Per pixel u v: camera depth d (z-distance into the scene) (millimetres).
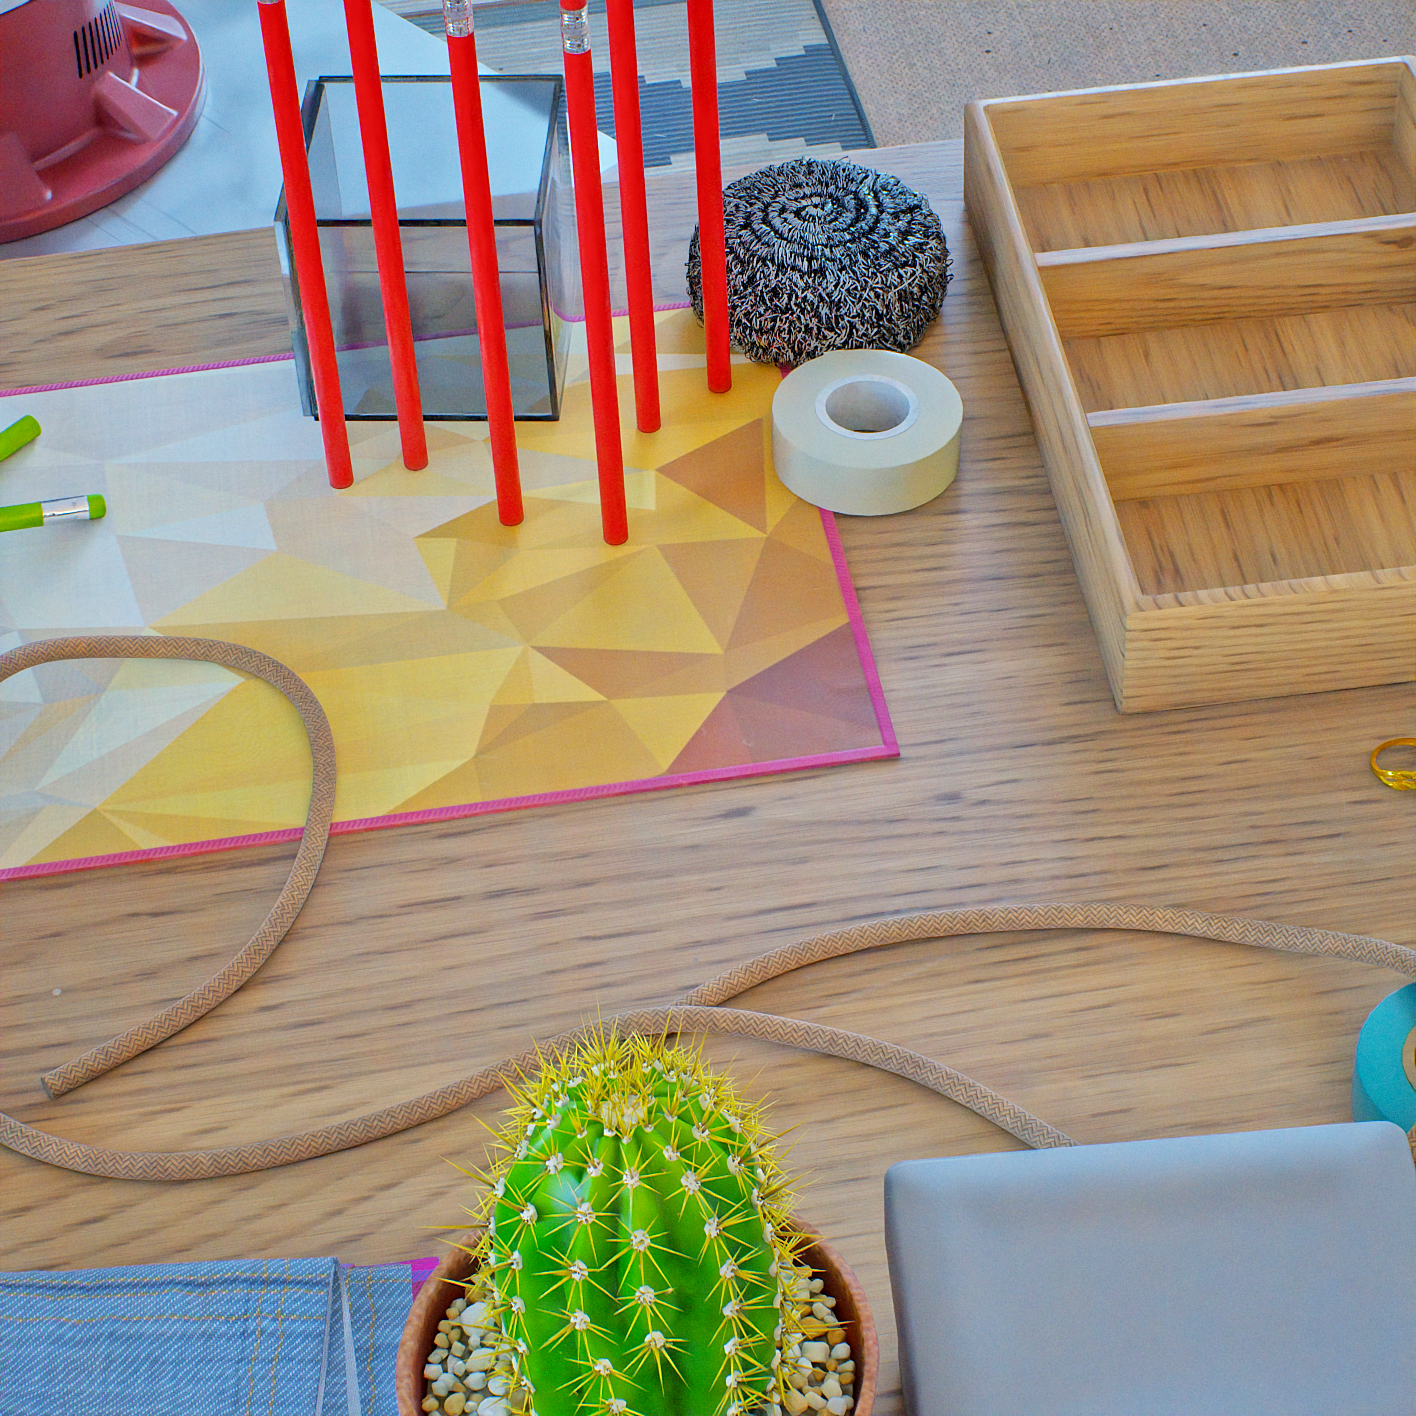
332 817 973
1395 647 985
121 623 1034
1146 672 980
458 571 1044
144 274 1160
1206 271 1091
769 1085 899
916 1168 789
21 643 1030
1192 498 1046
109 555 1056
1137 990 917
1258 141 1161
